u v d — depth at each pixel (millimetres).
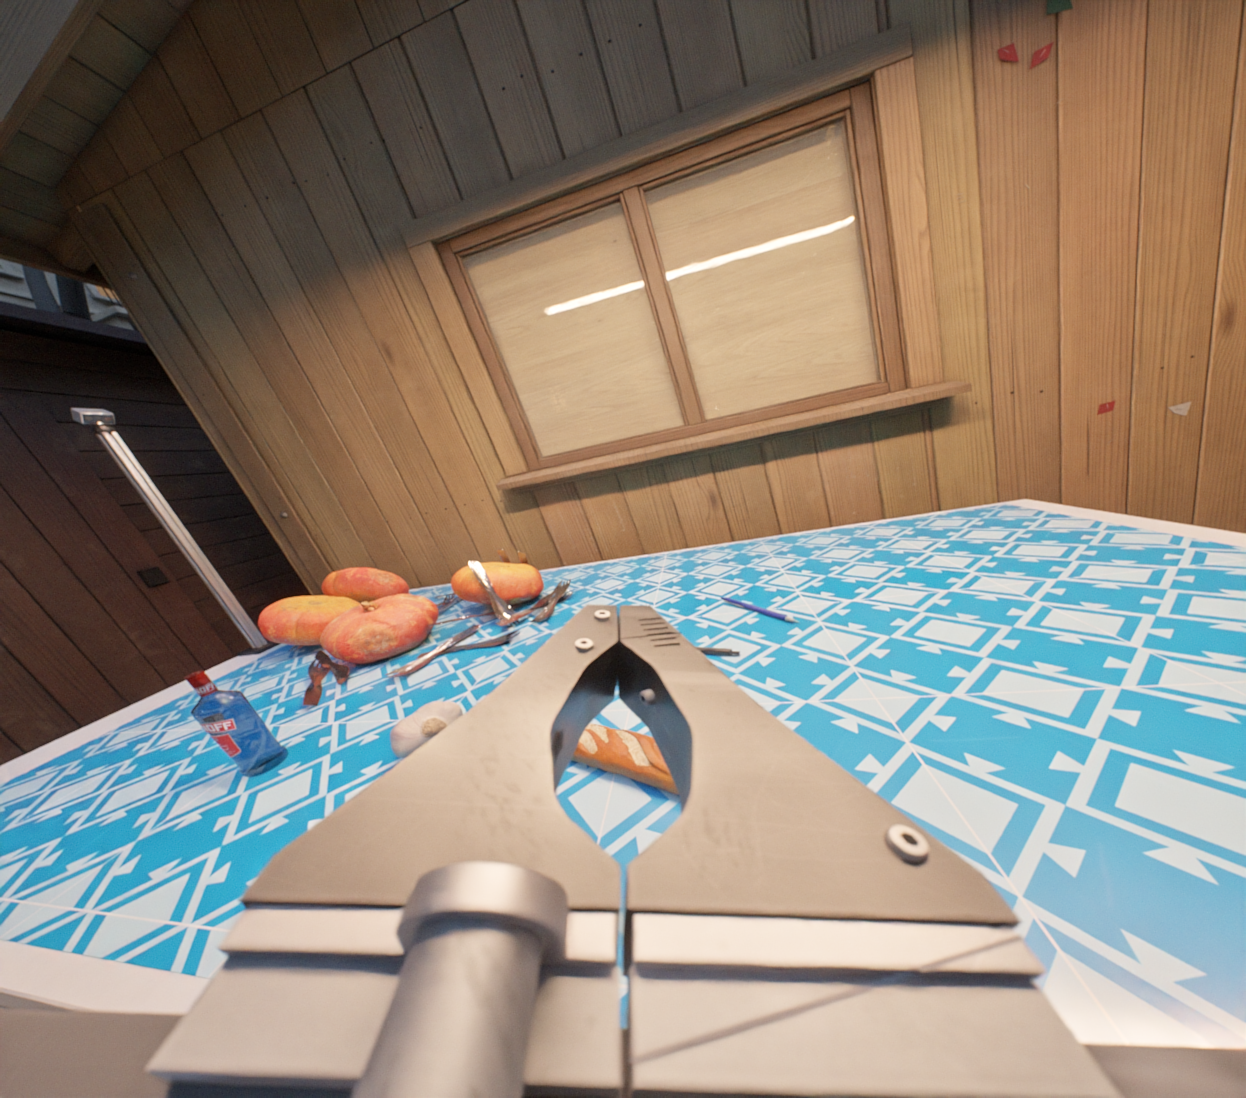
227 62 859
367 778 377
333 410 1111
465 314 971
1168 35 650
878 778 267
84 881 325
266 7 816
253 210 957
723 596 633
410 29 793
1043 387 844
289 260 987
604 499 1083
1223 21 636
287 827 337
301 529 1260
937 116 724
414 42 799
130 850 349
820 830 53
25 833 405
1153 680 299
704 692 79
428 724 383
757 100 742
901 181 752
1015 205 751
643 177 823
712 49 737
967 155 736
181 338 1091
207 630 1699
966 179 747
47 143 931
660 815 274
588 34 756
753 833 52
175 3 824
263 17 822
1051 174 728
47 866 351
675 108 775
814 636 460
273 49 839
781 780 60
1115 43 661
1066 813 222
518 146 834
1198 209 715
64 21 735
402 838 51
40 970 258
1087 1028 149
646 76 765
